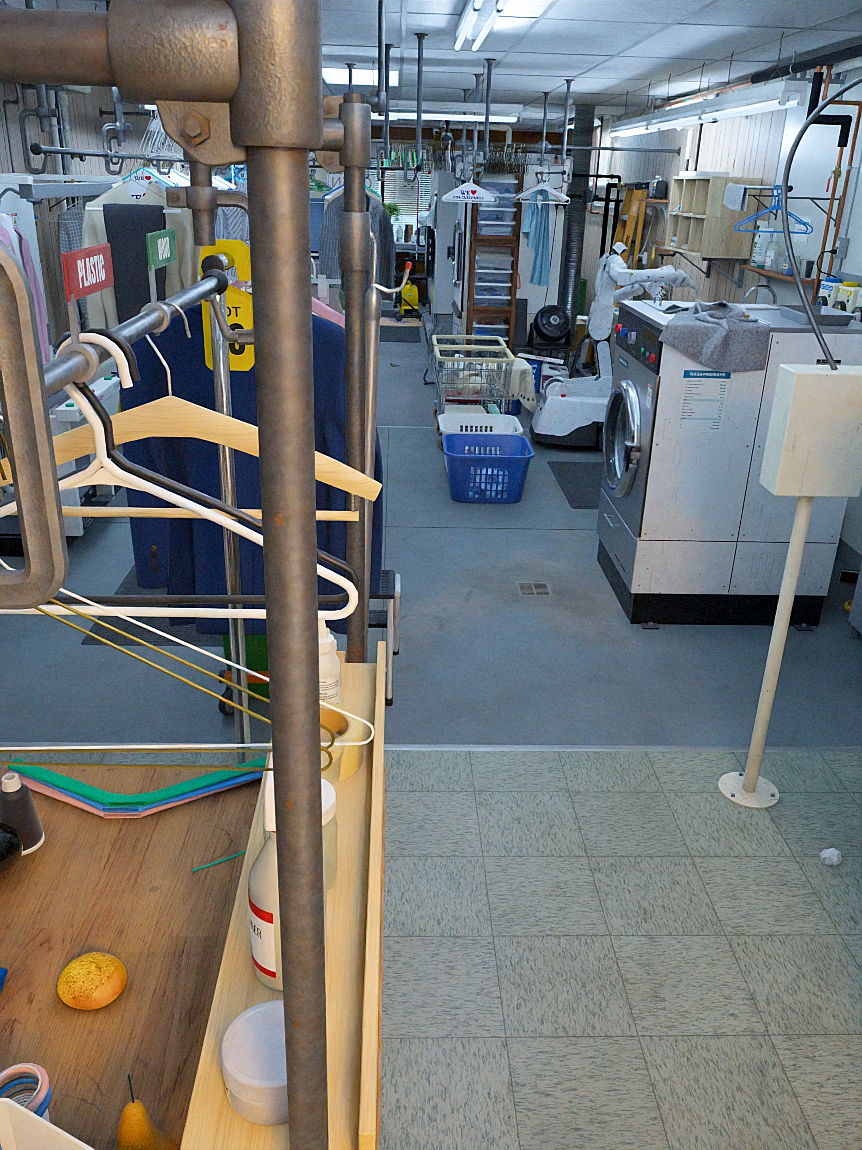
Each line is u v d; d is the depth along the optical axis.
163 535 2.103
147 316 0.871
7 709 3.306
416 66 6.110
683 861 2.669
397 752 3.131
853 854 2.719
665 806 2.903
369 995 0.773
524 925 2.421
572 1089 1.988
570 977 2.267
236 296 1.713
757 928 2.436
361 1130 0.663
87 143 7.220
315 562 0.464
